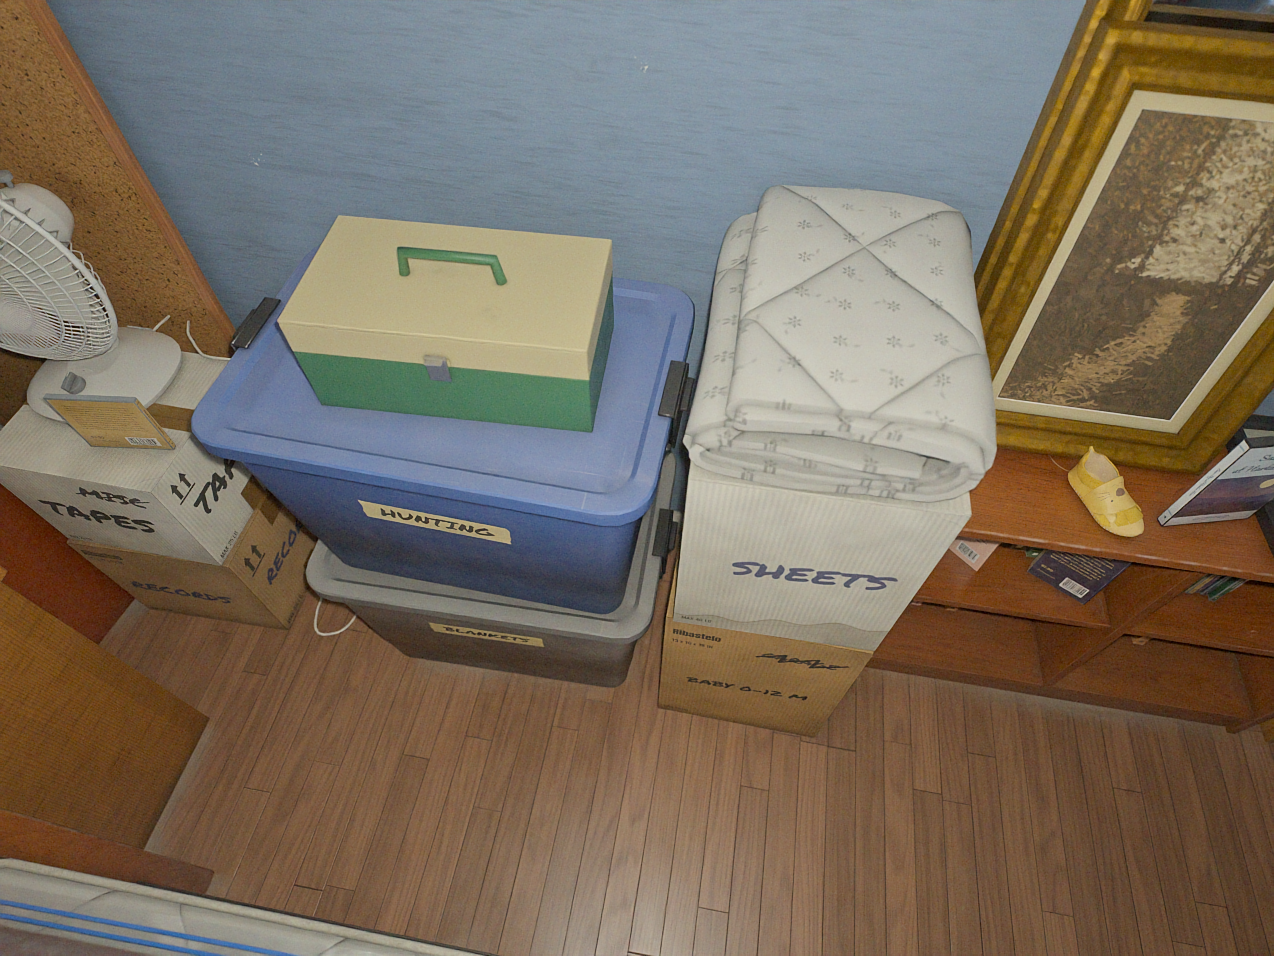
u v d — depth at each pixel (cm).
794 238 87.2
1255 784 149.2
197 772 146.9
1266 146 80.4
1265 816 145.7
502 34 91.9
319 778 146.6
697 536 95.2
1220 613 131.8
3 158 116.3
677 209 107.9
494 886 136.4
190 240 129.4
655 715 155.0
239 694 156.0
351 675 158.7
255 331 102.6
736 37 87.6
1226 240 88.1
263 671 158.9
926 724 154.9
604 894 136.0
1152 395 104.7
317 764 148.2
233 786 145.5
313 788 145.6
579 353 83.1
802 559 96.0
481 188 110.7
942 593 133.0
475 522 100.7
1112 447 110.3
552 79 95.4
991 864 140.0
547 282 89.0
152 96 107.4
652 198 107.1
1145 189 85.5
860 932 133.3
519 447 93.2
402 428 94.6
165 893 85.1
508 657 147.7
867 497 83.7
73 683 116.9
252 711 154.0
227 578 144.3
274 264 130.8
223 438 92.7
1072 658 141.3
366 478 91.3
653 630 165.9
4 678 104.8
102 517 131.1
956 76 87.0
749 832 142.4
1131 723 155.8
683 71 91.8
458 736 151.8
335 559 129.4
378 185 113.4
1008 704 157.7
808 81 90.3
